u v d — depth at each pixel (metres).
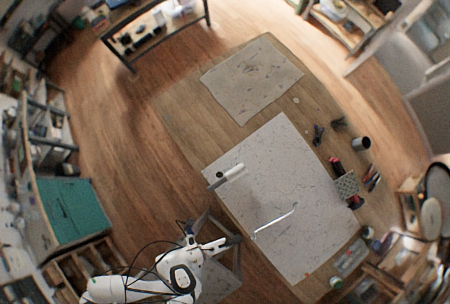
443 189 0.936
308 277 0.752
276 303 1.451
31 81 1.639
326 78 1.854
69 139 1.690
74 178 1.432
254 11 2.047
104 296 0.328
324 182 0.837
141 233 1.621
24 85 1.418
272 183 0.845
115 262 1.435
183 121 0.906
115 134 1.802
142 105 1.847
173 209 1.661
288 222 0.811
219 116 0.905
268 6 2.067
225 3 2.089
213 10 2.066
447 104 1.018
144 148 1.767
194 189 1.690
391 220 0.777
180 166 1.729
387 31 0.923
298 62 0.951
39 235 0.755
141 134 1.792
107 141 1.792
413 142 1.696
